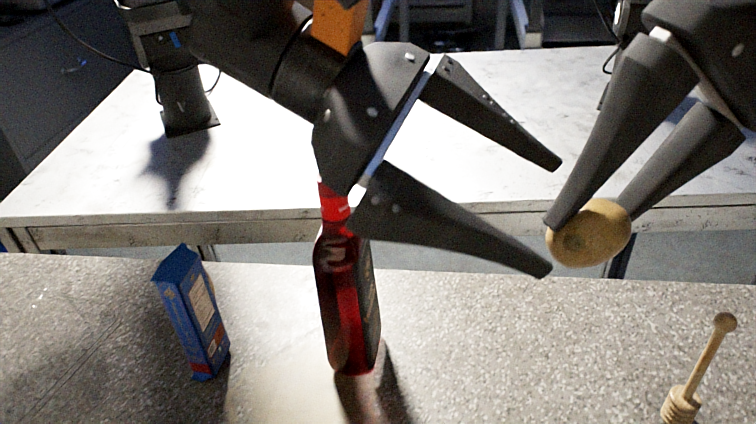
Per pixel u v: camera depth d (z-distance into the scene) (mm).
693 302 463
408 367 426
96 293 515
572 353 428
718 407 383
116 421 402
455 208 260
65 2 2052
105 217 606
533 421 383
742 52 248
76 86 2061
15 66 1772
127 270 539
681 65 244
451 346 440
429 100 350
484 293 486
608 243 289
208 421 398
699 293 471
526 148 349
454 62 358
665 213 587
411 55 322
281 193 615
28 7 1923
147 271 536
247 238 623
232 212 597
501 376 414
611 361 420
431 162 651
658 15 244
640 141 272
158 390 422
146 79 920
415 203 248
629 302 467
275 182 635
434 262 1836
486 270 1789
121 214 603
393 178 251
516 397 399
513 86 812
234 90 860
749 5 234
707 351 330
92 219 608
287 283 511
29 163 1843
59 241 633
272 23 266
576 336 441
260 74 285
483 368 421
